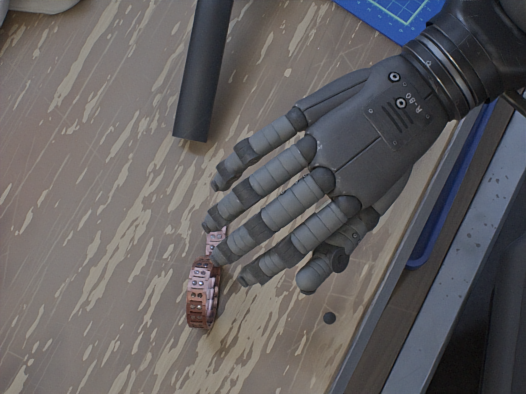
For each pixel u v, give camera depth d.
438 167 0.997
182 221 0.986
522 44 0.855
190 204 0.990
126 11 1.055
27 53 1.050
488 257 1.776
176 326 0.958
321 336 0.944
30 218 1.000
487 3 0.860
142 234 0.986
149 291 0.969
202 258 0.936
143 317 0.963
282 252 0.833
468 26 0.850
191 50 0.995
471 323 1.746
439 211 1.600
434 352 1.542
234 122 1.011
